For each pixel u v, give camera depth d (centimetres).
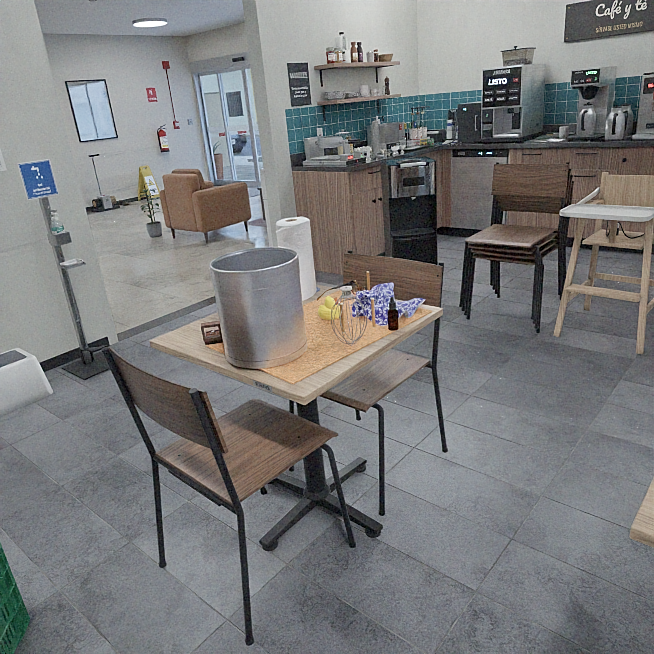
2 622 160.0
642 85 441.0
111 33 917.1
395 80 570.9
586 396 266.6
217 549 195.2
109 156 965.5
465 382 289.5
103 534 207.3
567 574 172.4
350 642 157.5
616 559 176.1
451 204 560.0
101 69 928.3
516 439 239.6
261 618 167.4
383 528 197.6
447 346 331.5
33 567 194.9
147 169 996.5
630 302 369.5
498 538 188.5
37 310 339.3
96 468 247.0
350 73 516.7
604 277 345.2
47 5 655.5
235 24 943.2
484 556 181.9
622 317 348.2
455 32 559.0
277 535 193.8
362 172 457.6
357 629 161.1
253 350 152.6
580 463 221.1
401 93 582.8
